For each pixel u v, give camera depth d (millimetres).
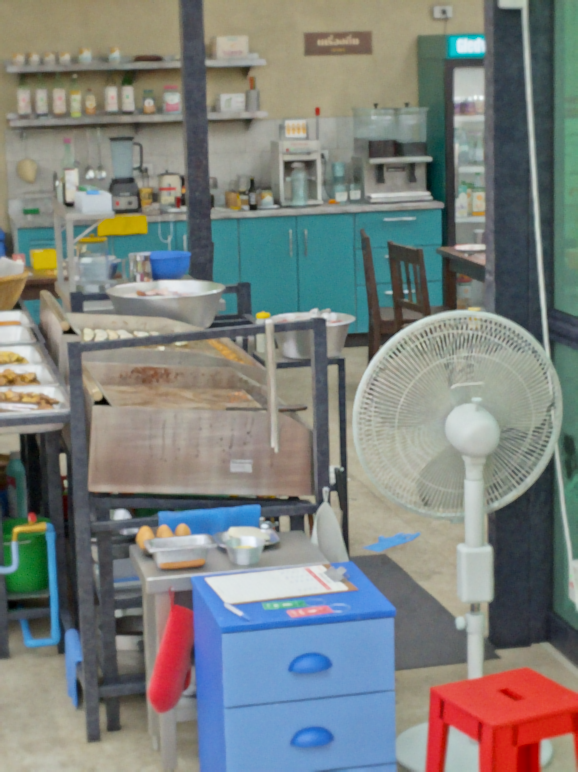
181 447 4792
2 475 6749
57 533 5472
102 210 7264
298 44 11185
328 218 10784
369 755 4094
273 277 10774
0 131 10878
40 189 10989
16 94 10860
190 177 7961
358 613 4025
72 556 5671
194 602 4336
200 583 4274
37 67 10611
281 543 4673
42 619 5890
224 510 4798
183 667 4405
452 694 3861
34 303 10494
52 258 9230
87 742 4819
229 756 4019
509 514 5419
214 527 4792
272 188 11124
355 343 11034
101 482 4761
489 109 5209
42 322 6175
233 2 11050
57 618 5487
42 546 5662
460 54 10750
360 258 10872
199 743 4411
